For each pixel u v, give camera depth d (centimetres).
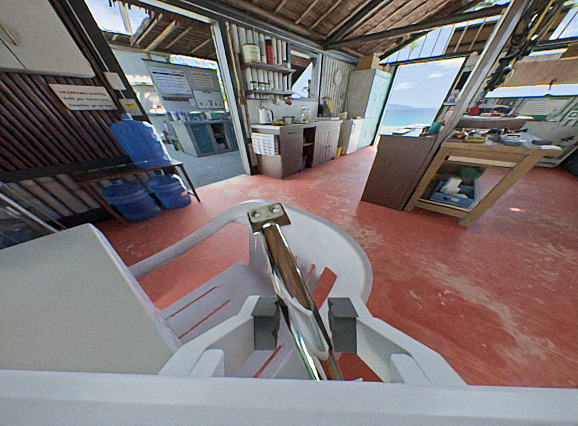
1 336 25.7
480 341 74.7
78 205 142.3
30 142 116.8
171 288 98.3
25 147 116.3
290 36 206.8
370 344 6.0
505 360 69.0
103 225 153.0
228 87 188.9
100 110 127.7
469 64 285.3
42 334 25.9
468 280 101.0
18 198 119.3
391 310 86.5
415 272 106.2
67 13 103.0
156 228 148.3
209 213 169.0
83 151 130.8
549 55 249.3
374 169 160.6
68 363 22.9
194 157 368.6
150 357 23.4
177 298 93.0
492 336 76.3
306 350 6.5
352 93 339.7
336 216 162.1
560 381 63.6
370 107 350.5
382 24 266.6
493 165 120.6
